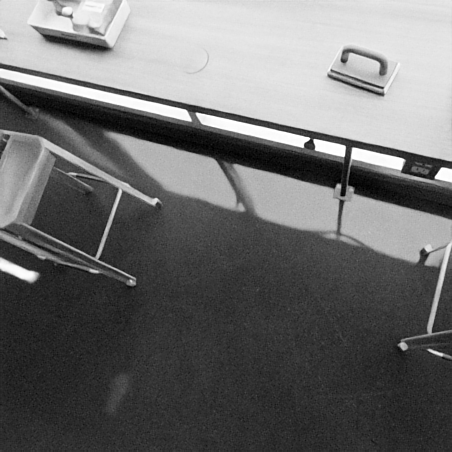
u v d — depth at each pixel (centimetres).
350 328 163.7
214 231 187.2
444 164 68.6
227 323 174.6
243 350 170.2
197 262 184.9
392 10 76.9
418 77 72.2
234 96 79.1
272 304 172.7
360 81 73.0
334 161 169.3
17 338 193.6
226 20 84.5
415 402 152.0
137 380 176.2
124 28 89.8
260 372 166.4
